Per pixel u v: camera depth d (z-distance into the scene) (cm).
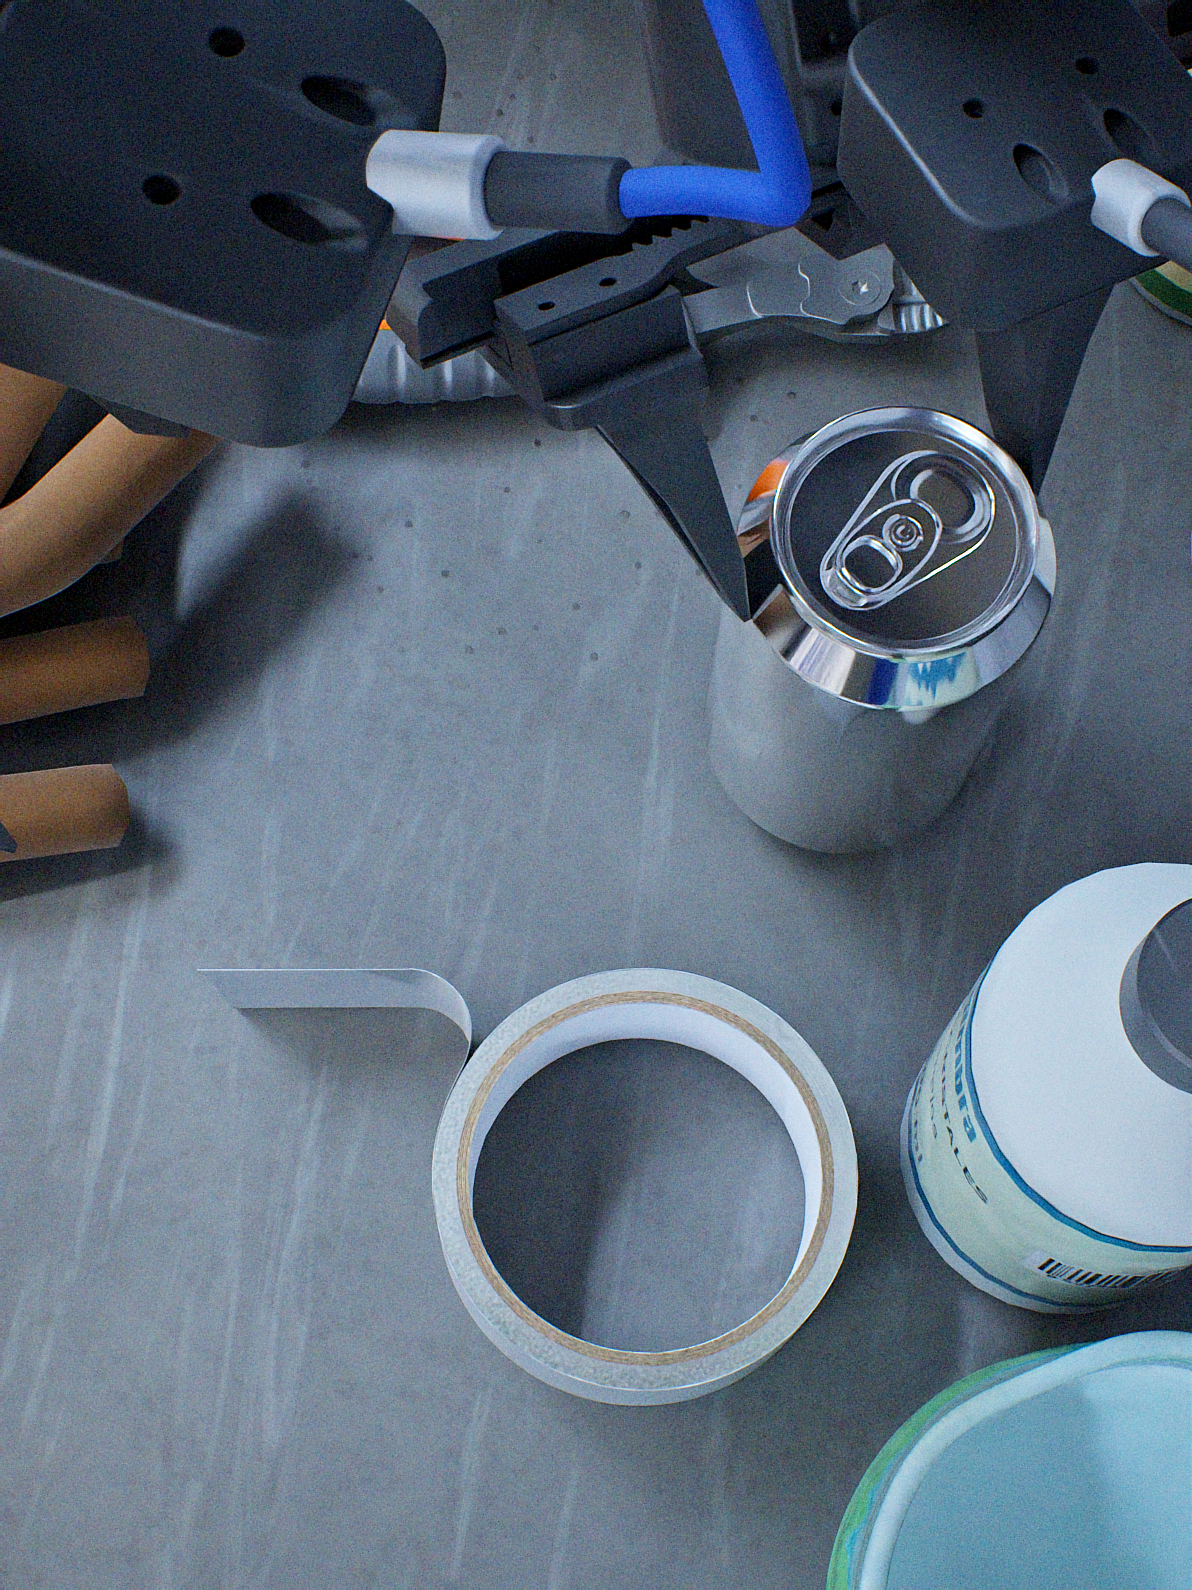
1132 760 66.1
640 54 71.6
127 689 64.2
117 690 64.1
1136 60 42.1
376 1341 61.3
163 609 66.5
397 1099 63.0
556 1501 60.4
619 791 65.5
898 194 42.2
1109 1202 50.5
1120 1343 54.4
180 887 64.4
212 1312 61.4
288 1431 60.7
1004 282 41.6
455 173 28.7
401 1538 60.1
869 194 43.2
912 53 42.2
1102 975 50.2
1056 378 54.4
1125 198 40.3
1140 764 66.1
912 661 53.7
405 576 66.9
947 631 53.8
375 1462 60.5
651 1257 62.1
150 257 28.5
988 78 41.9
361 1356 61.2
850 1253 62.3
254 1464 60.4
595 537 67.4
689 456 51.2
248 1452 60.5
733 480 68.0
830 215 51.0
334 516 67.4
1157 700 66.6
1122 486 68.3
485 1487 60.4
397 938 64.2
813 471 54.7
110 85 29.1
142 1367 61.0
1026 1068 50.8
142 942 63.9
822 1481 60.7
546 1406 61.0
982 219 40.6
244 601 66.6
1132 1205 50.4
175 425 44.1
